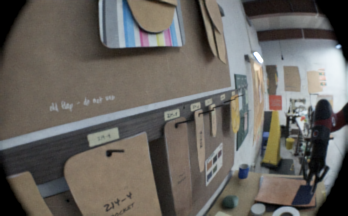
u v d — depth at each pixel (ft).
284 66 12.171
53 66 0.646
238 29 4.327
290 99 9.021
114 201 0.756
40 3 0.467
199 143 1.556
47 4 0.514
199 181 1.965
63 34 0.664
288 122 8.713
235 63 3.506
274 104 6.870
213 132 1.793
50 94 0.642
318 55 9.078
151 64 1.256
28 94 0.529
